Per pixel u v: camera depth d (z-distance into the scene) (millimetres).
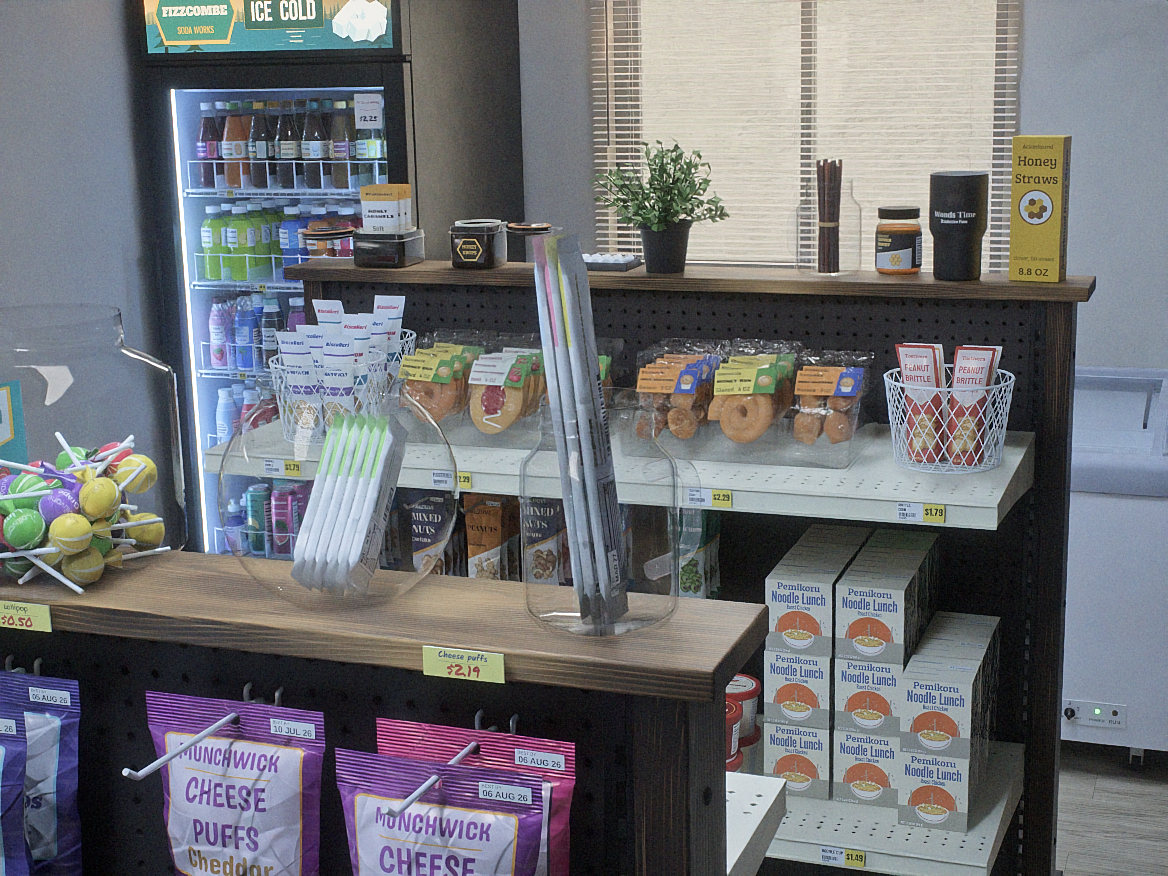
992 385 2486
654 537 2945
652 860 1129
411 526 2968
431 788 1085
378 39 4348
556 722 1155
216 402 4958
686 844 1118
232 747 1187
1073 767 4328
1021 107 4628
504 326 2957
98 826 1312
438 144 4558
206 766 1197
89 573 1234
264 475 2664
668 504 2442
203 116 4815
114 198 4621
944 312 2693
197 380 4861
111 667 1275
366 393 2764
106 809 1305
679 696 1071
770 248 4925
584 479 1126
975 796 2573
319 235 3016
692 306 2833
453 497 2994
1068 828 4000
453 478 2550
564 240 1104
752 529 2880
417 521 2962
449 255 4660
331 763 1225
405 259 2981
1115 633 4159
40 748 1247
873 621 2519
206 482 4933
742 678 2695
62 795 1252
